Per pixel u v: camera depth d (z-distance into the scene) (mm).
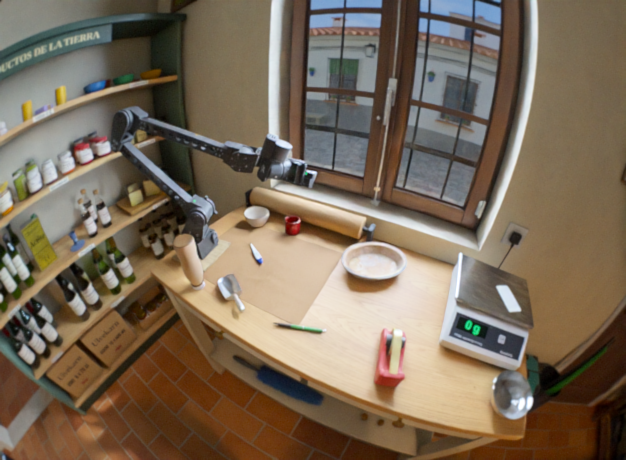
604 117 274
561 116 387
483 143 657
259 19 658
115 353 996
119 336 1028
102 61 669
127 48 757
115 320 998
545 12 228
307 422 1014
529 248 634
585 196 434
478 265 657
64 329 716
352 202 978
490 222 698
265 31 681
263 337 560
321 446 902
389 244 905
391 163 848
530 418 800
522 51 424
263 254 822
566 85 325
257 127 930
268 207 998
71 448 429
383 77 694
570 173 444
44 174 497
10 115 301
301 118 925
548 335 705
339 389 458
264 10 629
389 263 802
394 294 697
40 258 566
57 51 306
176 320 1449
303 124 949
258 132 941
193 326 899
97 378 853
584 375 618
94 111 772
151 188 1114
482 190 722
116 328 1006
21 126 311
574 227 499
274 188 1054
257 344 542
